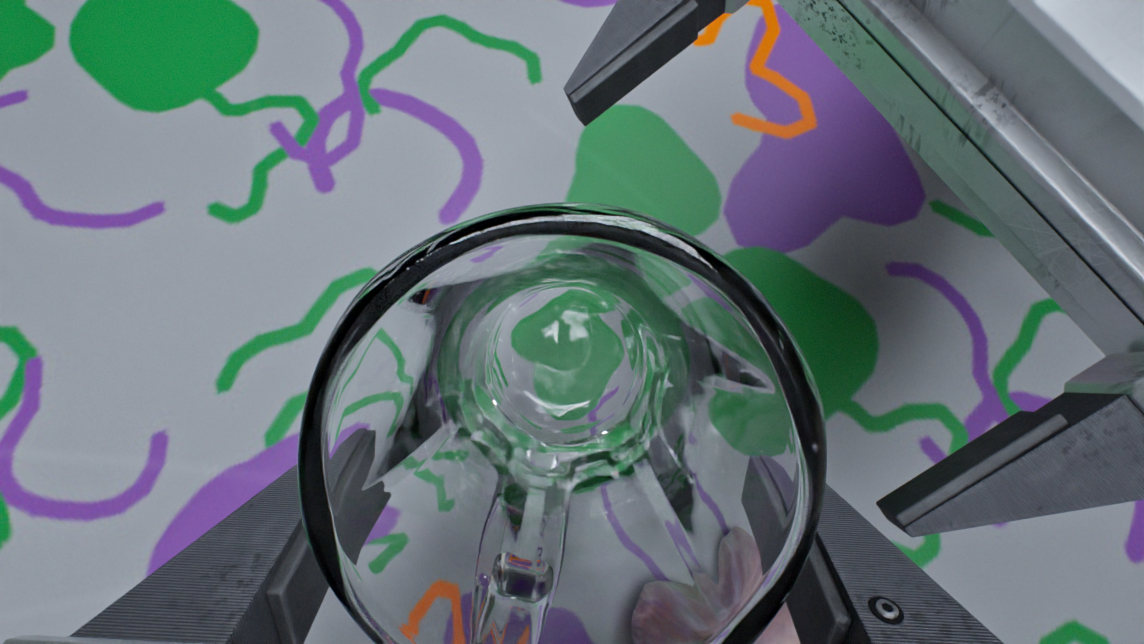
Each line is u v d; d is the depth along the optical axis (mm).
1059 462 91
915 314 233
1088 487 90
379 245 229
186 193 230
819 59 263
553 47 257
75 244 223
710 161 246
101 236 224
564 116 248
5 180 228
